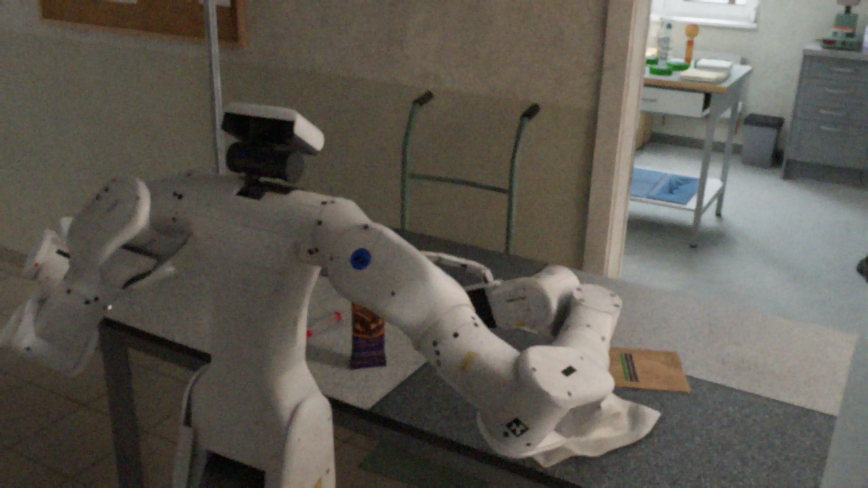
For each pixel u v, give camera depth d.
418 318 1.071
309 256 1.186
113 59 3.401
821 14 5.982
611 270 2.644
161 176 3.469
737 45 6.318
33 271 1.590
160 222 1.293
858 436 2.976
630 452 1.485
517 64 2.550
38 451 2.764
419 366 1.746
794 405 1.644
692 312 2.023
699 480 1.416
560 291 1.316
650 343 1.869
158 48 3.261
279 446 1.270
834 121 5.667
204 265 1.268
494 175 2.704
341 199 1.198
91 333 1.405
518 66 2.551
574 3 2.409
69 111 3.630
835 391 1.698
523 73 2.550
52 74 3.612
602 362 1.156
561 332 1.227
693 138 6.681
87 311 1.330
